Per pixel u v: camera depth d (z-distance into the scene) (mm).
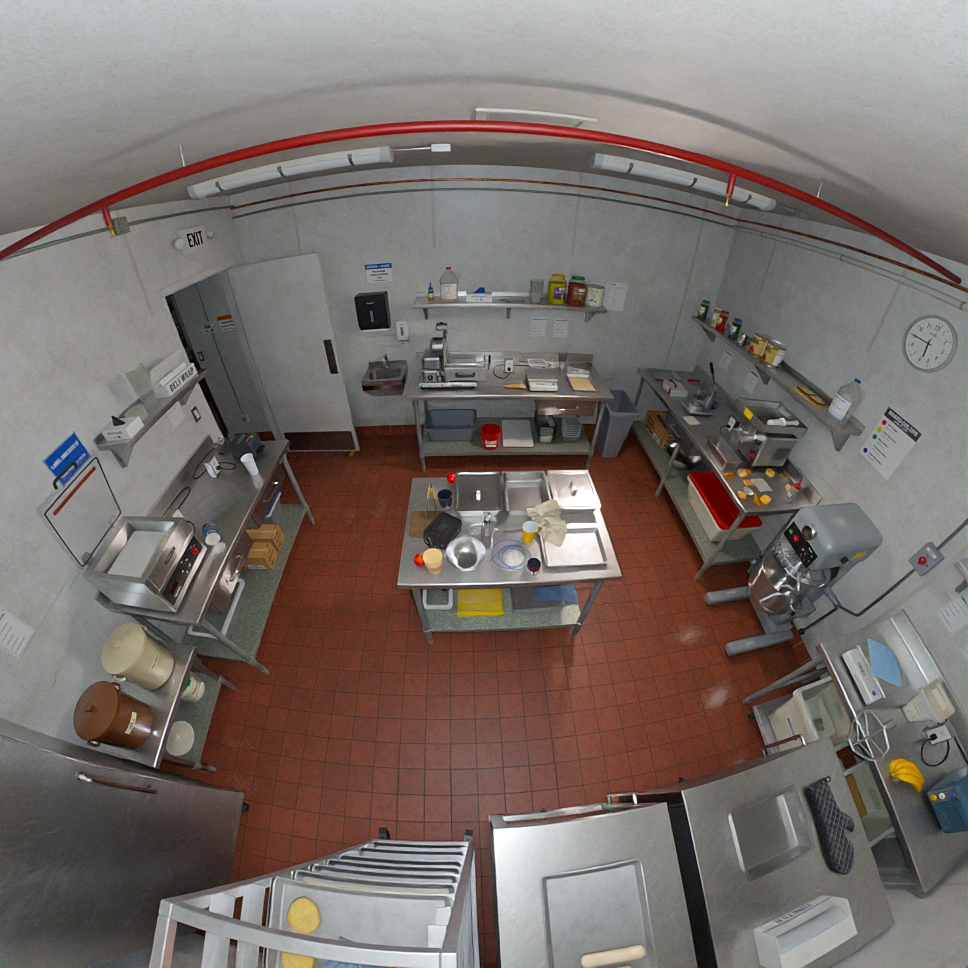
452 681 2112
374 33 337
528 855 801
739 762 1636
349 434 3644
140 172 742
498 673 2162
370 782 1617
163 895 638
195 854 872
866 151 427
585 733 1871
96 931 357
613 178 2317
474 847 1303
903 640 1268
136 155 579
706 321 2978
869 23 128
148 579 1218
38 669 871
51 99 196
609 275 2919
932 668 1061
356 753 1732
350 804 1511
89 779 562
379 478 3492
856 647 1295
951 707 818
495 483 2072
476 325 3231
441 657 2230
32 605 907
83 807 526
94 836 516
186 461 2103
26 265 776
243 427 3791
